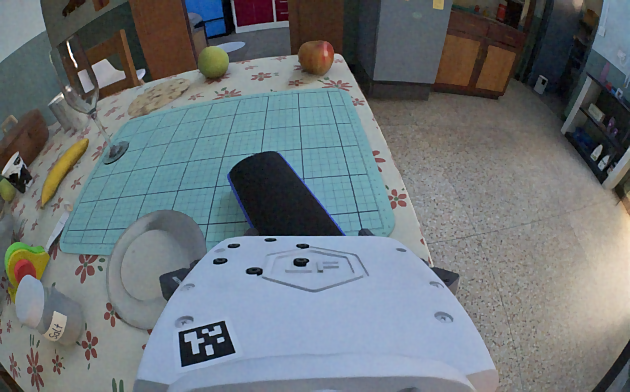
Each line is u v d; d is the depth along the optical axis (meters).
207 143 0.307
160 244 0.204
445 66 1.732
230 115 0.349
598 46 1.003
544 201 1.189
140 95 0.445
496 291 0.871
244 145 0.301
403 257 0.097
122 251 0.198
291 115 0.343
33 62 0.344
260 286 0.069
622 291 0.655
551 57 2.133
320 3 1.535
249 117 0.343
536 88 2.439
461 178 1.304
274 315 0.054
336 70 0.457
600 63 1.083
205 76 0.471
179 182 0.263
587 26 1.473
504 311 0.806
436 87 1.960
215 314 0.054
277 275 0.079
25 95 0.356
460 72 1.772
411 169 1.343
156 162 0.287
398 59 1.531
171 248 0.202
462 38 1.507
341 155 0.287
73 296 0.160
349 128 0.321
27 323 0.073
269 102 0.369
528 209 1.152
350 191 0.252
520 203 1.182
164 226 0.218
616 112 1.030
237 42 3.105
